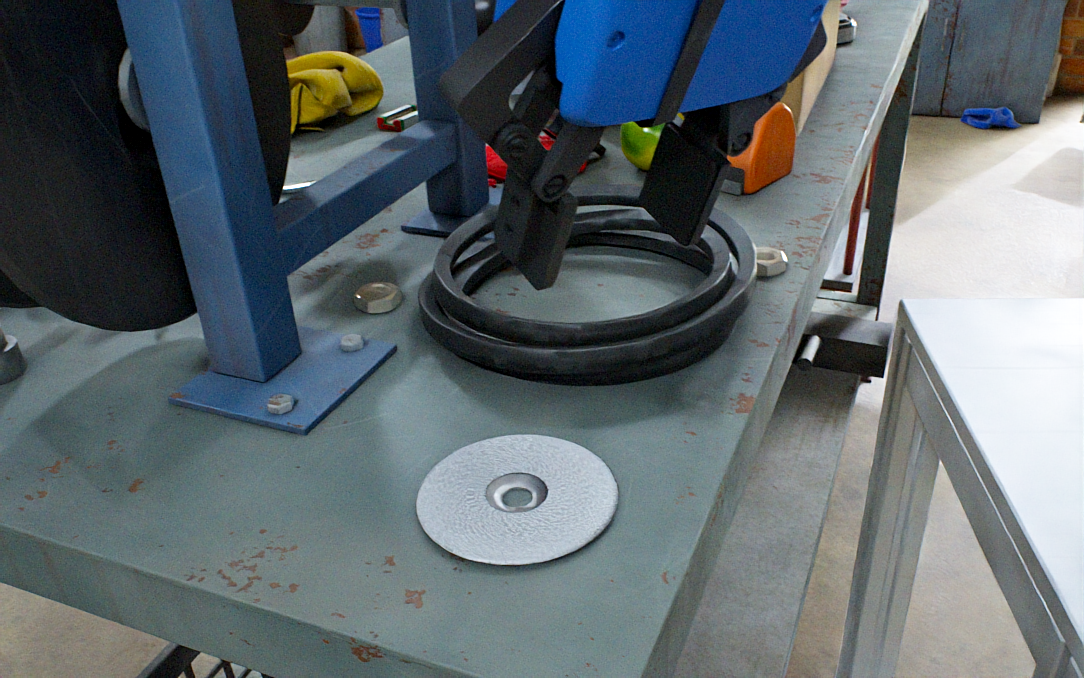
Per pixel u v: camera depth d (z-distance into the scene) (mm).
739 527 1441
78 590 480
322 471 497
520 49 259
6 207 443
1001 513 524
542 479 478
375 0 723
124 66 483
